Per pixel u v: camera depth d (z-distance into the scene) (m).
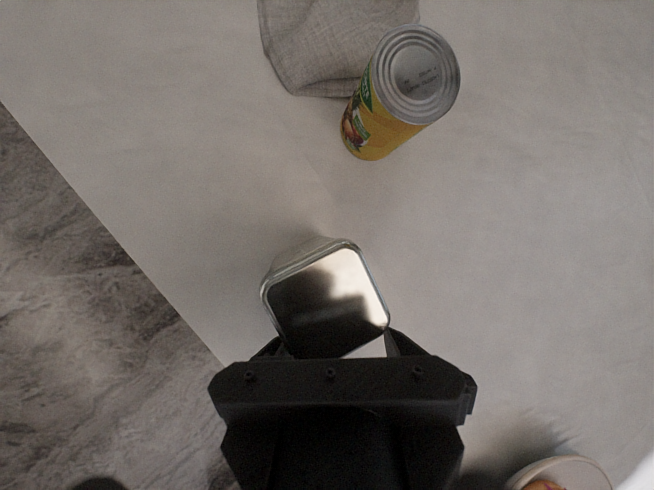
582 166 0.328
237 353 0.259
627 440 0.376
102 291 0.233
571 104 0.319
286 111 0.254
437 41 0.173
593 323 0.348
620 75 0.332
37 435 0.230
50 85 0.215
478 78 0.292
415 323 0.295
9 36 0.207
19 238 0.218
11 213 0.216
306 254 0.156
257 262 0.257
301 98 0.256
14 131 0.213
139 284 0.239
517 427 0.333
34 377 0.227
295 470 0.085
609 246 0.345
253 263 0.256
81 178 0.224
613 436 0.370
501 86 0.298
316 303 0.145
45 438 0.231
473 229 0.302
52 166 0.220
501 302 0.316
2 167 0.213
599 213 0.338
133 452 0.246
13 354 0.222
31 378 0.226
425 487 0.085
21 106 0.212
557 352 0.339
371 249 0.279
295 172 0.259
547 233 0.323
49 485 0.234
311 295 0.145
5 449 0.225
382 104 0.168
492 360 0.319
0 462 0.225
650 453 0.389
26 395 0.226
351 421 0.095
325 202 0.267
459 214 0.297
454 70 0.176
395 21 0.237
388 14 0.242
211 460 0.261
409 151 0.281
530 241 0.319
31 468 0.230
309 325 0.145
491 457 0.328
